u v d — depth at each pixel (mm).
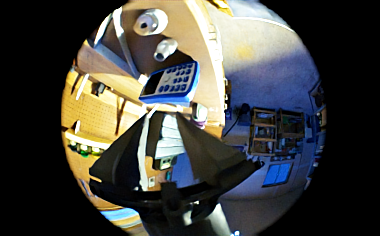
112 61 97
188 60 142
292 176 777
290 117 1278
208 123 687
